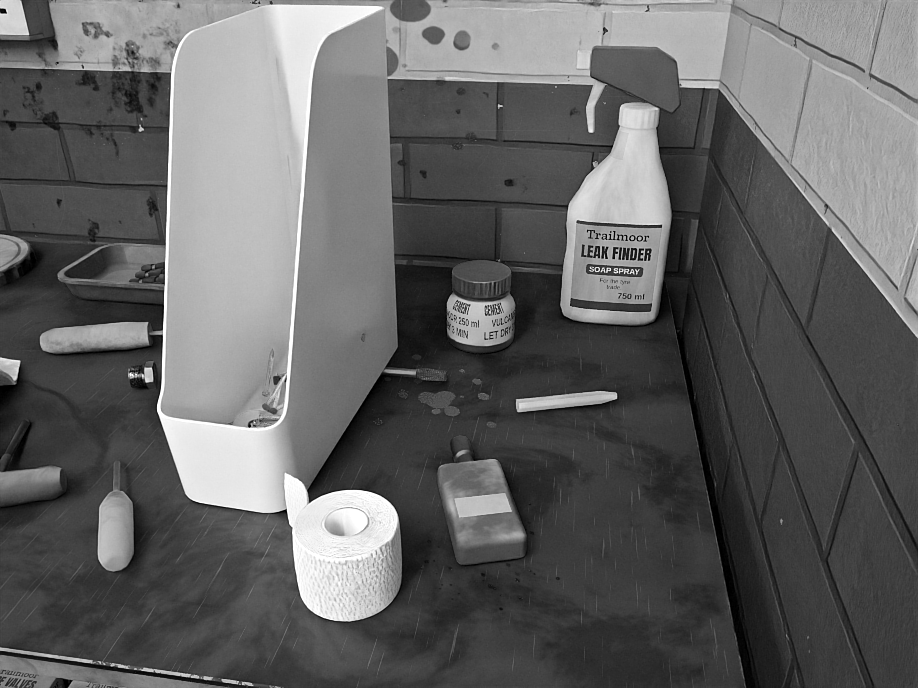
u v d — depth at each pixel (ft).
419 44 2.856
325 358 1.891
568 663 1.446
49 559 1.683
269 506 1.802
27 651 1.467
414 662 1.447
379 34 1.985
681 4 2.662
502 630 1.515
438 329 2.673
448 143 3.009
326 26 2.083
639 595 1.596
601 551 1.710
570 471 1.966
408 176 3.095
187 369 1.864
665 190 2.488
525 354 2.515
